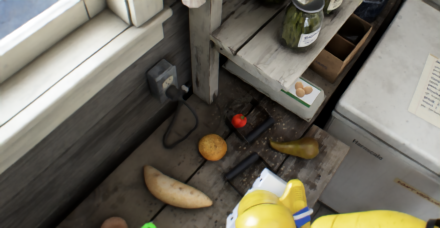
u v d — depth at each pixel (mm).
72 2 605
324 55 1105
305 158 950
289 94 1026
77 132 681
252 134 967
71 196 772
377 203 1324
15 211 612
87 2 630
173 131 949
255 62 763
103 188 801
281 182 581
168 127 949
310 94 1040
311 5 728
